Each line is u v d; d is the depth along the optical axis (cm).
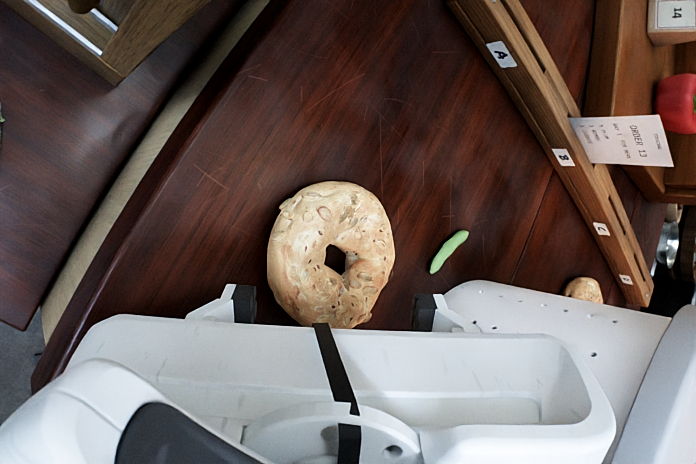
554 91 38.8
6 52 26.9
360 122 30.0
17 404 102.5
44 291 30.8
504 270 42.6
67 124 30.5
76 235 32.0
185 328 17.5
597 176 46.4
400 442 12.6
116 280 21.6
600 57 49.0
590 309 29.9
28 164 29.1
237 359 16.1
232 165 24.9
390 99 31.4
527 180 43.5
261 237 26.5
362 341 17.6
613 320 27.7
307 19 26.5
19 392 102.8
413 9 31.7
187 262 23.9
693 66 60.9
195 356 16.0
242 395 14.8
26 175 29.1
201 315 19.7
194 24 35.5
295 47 26.3
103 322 17.3
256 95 25.2
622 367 23.9
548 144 43.4
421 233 34.8
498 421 14.3
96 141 32.1
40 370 21.8
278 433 12.3
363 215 27.2
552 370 16.4
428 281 36.0
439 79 34.2
